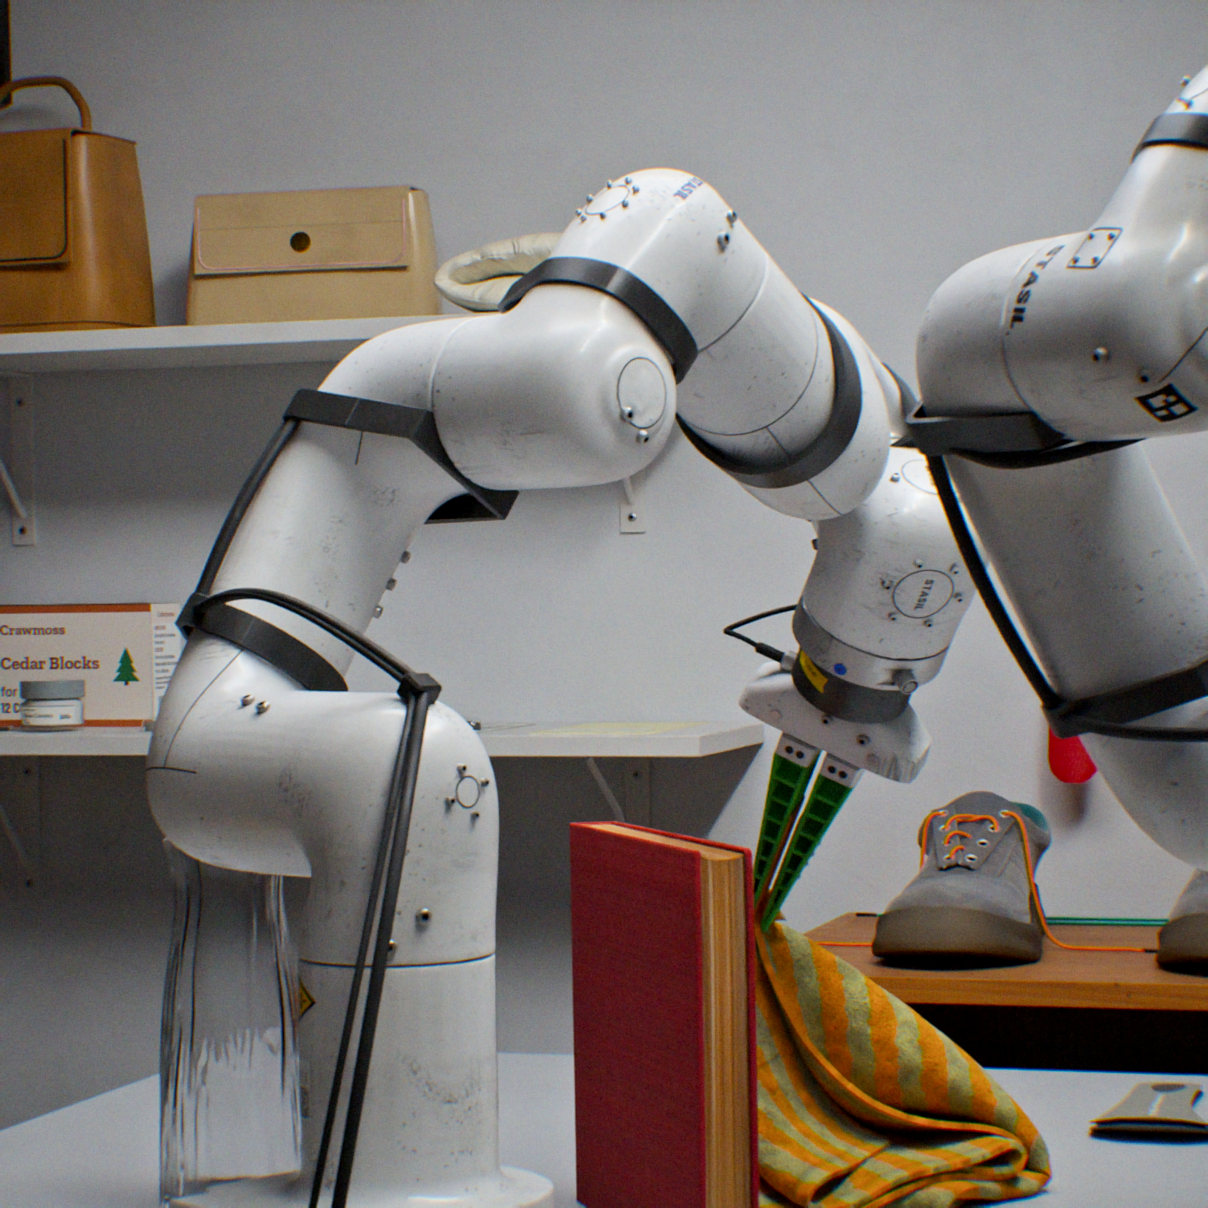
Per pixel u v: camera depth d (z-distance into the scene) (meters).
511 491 1.409
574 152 2.669
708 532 2.637
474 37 2.696
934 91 2.574
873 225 2.591
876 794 2.595
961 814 2.333
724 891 1.510
